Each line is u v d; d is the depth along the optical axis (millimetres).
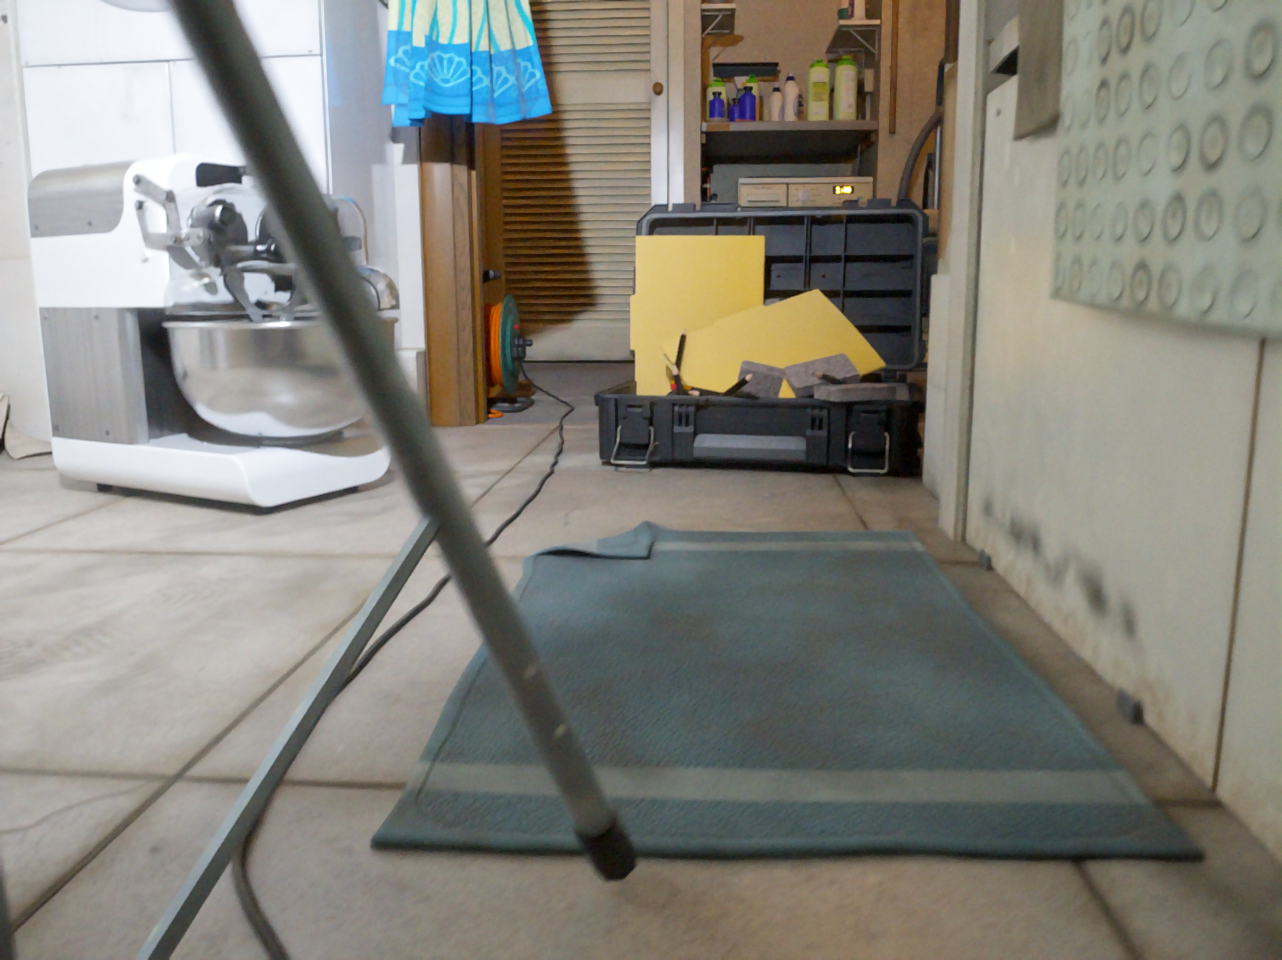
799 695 723
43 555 1133
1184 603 621
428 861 525
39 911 479
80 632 876
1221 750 572
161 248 1283
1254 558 540
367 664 802
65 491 1498
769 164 4482
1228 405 569
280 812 574
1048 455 880
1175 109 572
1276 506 518
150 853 530
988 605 940
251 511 1356
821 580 1006
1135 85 622
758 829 544
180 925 269
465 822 553
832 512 1332
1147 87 605
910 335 1875
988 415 1074
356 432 1486
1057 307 858
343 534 1227
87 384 1402
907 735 657
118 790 598
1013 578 980
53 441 1463
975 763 617
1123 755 636
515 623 392
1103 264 686
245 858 527
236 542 1190
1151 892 490
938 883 502
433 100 1814
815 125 3732
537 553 1100
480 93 1883
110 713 708
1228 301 525
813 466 1673
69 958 444
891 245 1896
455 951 452
